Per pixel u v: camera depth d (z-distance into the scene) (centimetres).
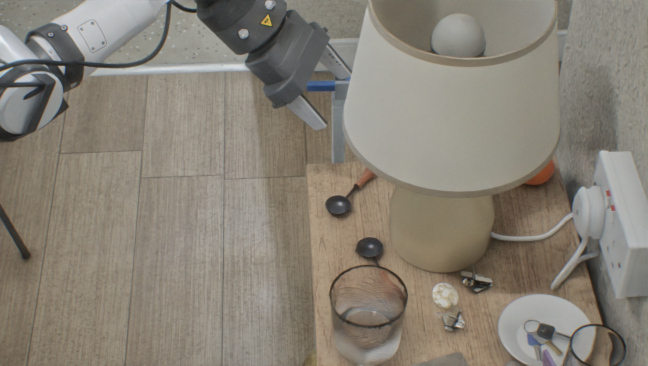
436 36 130.3
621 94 138.3
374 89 129.0
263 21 142.4
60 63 131.1
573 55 159.8
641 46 130.2
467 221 144.4
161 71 304.0
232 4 140.6
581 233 135.8
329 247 152.8
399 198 146.8
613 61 141.1
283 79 146.2
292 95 146.2
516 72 123.3
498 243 153.0
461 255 147.4
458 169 128.9
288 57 146.0
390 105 127.8
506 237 152.8
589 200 134.5
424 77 123.3
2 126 129.0
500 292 147.4
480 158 128.2
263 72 146.7
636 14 131.6
